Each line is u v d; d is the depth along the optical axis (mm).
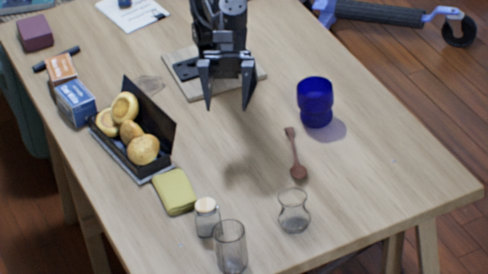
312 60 2822
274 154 2559
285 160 2540
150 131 2592
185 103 2734
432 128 3731
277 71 2800
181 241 2372
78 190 3157
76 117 2681
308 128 2619
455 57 4019
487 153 3612
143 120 2614
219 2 2419
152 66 2865
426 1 4308
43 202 3625
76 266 3390
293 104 2693
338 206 2410
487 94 3842
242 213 2420
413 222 2378
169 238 2382
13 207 3620
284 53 2856
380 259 3299
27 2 3603
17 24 2993
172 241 2374
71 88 2718
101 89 2809
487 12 4215
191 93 2739
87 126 2700
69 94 2700
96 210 2470
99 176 2556
